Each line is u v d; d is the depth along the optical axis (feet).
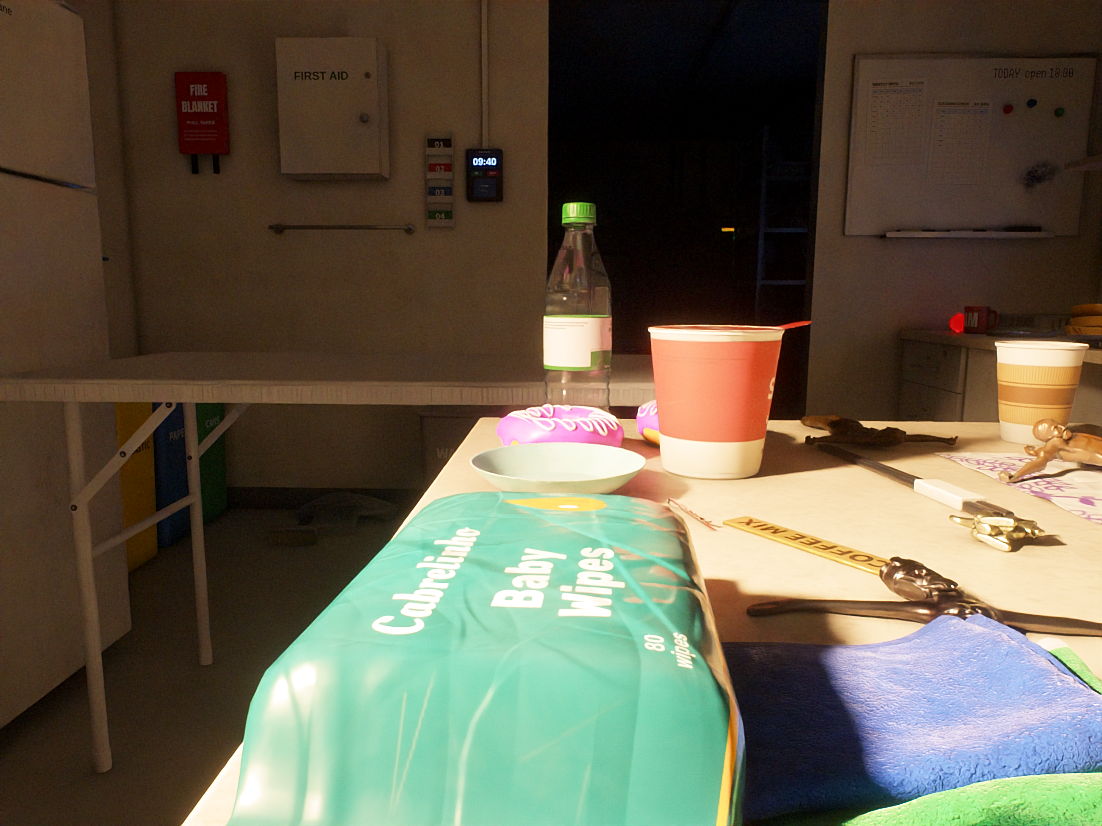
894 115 9.159
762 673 0.796
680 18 16.127
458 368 4.607
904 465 1.996
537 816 0.506
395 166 9.500
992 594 1.128
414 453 10.036
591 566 0.736
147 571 7.892
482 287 9.683
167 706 5.305
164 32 9.360
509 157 9.435
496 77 9.301
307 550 8.563
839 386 9.708
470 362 5.028
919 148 9.205
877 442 2.196
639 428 2.245
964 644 0.809
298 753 0.538
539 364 4.903
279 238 9.682
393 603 0.652
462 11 9.202
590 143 28.469
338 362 4.985
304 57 8.872
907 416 9.161
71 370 4.382
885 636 0.987
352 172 9.046
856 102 9.144
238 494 10.200
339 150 9.014
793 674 0.785
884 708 0.718
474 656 0.558
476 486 1.756
